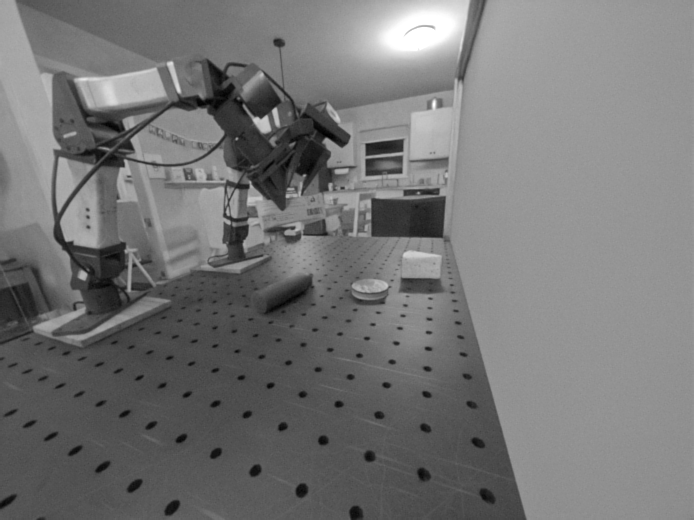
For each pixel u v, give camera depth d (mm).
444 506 216
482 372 363
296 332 493
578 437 144
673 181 96
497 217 351
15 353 479
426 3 2158
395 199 1979
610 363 123
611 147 131
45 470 264
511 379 258
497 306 325
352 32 2501
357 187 5284
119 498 236
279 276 824
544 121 215
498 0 430
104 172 490
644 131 111
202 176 3298
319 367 394
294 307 599
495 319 331
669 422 92
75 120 429
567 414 156
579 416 144
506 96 342
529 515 199
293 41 2592
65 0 1897
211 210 1944
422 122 4267
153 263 3919
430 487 230
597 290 135
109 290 569
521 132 272
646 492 99
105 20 2131
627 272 115
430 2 2149
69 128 437
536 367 202
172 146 3058
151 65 2786
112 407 340
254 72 432
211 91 416
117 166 510
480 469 242
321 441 286
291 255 1081
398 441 272
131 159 465
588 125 152
